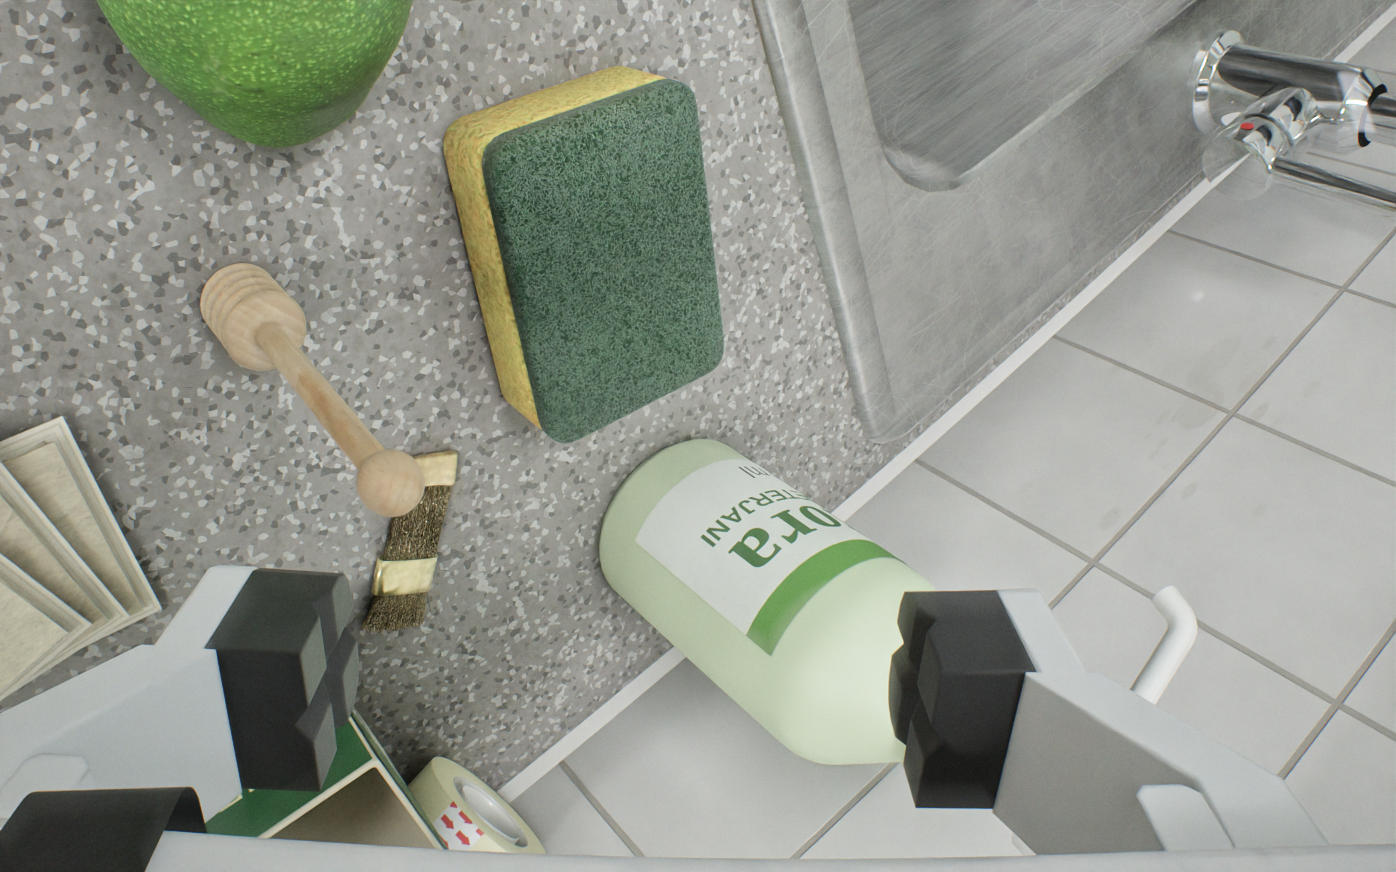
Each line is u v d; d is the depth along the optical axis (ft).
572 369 0.988
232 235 0.858
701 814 1.215
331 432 0.678
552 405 0.990
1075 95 1.478
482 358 1.052
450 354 1.028
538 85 0.976
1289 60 1.550
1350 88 1.466
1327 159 1.769
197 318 0.866
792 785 1.210
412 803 0.883
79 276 0.796
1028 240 1.526
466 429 1.072
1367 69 1.478
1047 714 0.314
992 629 0.344
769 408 1.333
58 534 0.827
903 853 1.108
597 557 1.251
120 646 0.929
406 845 1.033
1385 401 1.352
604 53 1.004
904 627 0.371
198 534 0.937
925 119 1.516
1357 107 1.465
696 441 1.249
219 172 0.833
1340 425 1.347
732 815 1.202
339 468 1.001
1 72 0.712
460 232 0.985
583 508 1.208
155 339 0.851
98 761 0.285
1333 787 1.013
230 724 0.329
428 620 1.134
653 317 1.023
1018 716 0.325
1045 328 1.652
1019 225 1.499
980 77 1.564
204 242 0.846
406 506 0.619
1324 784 1.018
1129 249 1.730
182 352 0.869
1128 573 1.286
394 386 1.004
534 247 0.914
